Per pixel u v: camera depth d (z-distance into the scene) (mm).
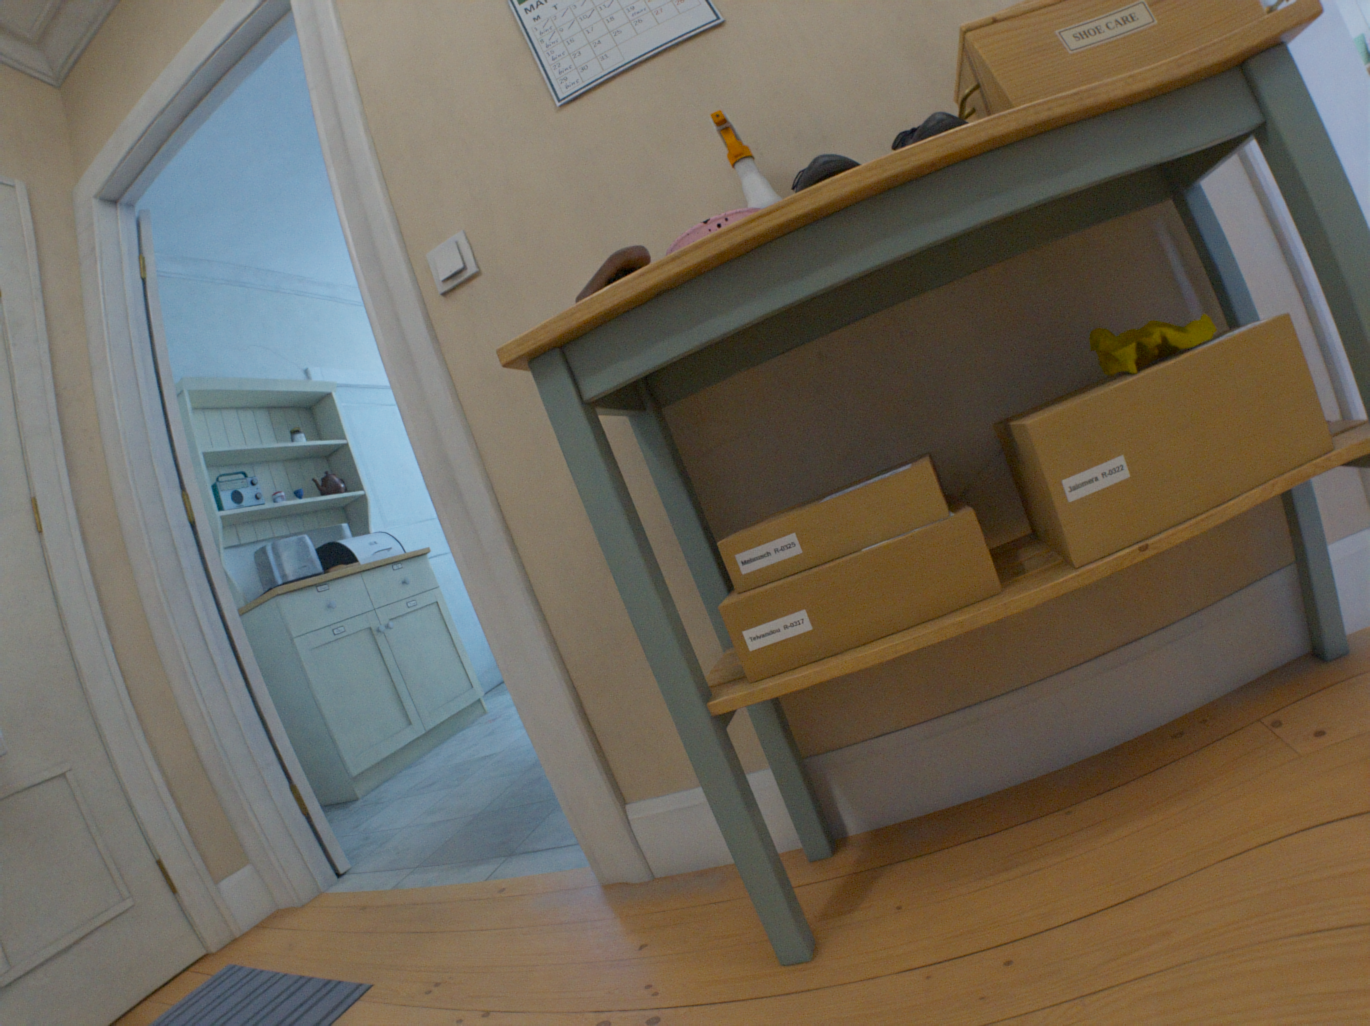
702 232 721
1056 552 695
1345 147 685
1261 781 580
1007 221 794
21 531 1182
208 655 1519
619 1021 730
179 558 1522
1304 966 377
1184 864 546
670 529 1039
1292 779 551
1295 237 672
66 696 1177
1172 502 571
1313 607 697
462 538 1137
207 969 1144
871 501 698
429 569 3420
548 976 889
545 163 1026
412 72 1081
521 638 1113
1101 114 529
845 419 943
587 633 1102
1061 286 826
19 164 1343
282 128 2387
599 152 998
